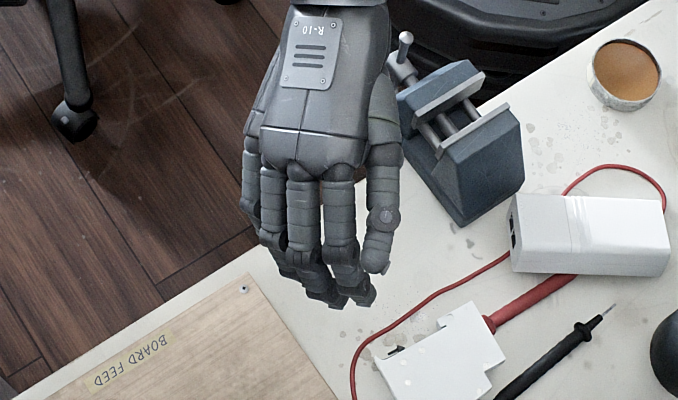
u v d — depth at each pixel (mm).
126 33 1671
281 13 1710
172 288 1519
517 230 752
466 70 751
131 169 1583
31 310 1486
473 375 716
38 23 1664
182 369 716
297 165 557
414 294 762
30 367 1455
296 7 576
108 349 726
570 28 1456
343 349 742
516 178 772
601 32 863
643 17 873
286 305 750
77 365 719
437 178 765
